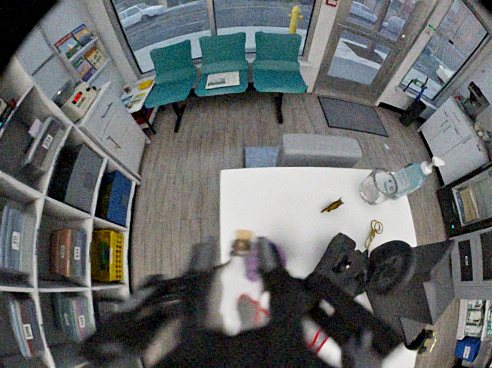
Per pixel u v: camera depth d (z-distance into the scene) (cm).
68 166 68.7
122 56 79.8
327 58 133.0
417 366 106.9
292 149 43.5
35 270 27.4
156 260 122.6
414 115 158.7
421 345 27.2
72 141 57.2
